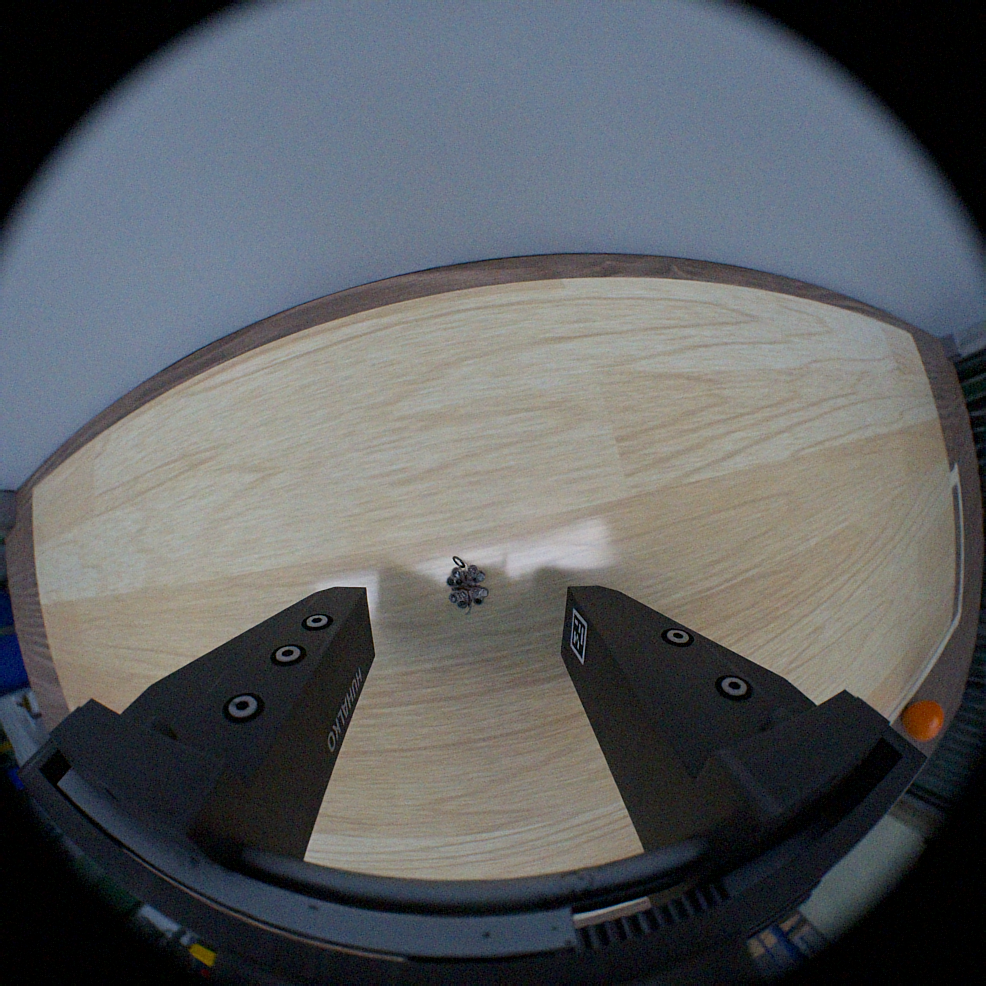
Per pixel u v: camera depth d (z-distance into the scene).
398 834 0.117
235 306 0.120
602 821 0.121
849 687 0.129
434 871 0.115
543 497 0.133
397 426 0.134
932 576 0.138
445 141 0.073
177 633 0.123
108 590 0.122
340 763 0.121
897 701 0.127
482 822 0.120
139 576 0.124
